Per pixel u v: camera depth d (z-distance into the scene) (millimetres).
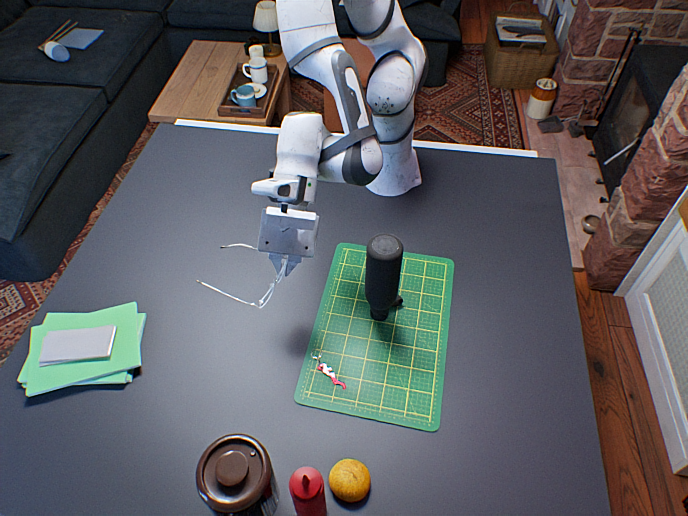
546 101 2791
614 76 2681
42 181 2142
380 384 1082
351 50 2754
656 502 1638
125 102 2757
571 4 2959
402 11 2894
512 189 1458
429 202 1433
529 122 2873
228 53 2684
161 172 1542
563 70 2749
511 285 1243
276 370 1112
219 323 1192
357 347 1140
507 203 1423
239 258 1318
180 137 1650
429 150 1579
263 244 1019
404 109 1184
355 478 932
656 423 1801
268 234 1019
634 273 2031
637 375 1918
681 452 1659
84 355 1102
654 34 2491
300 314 1203
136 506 942
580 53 2609
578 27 2579
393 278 1039
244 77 2517
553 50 3023
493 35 3079
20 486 970
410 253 1312
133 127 2858
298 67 996
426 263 1289
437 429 1020
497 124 2915
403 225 1379
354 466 946
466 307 1205
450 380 1087
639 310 2009
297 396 1069
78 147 2425
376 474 968
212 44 2749
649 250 1925
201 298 1239
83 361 1106
